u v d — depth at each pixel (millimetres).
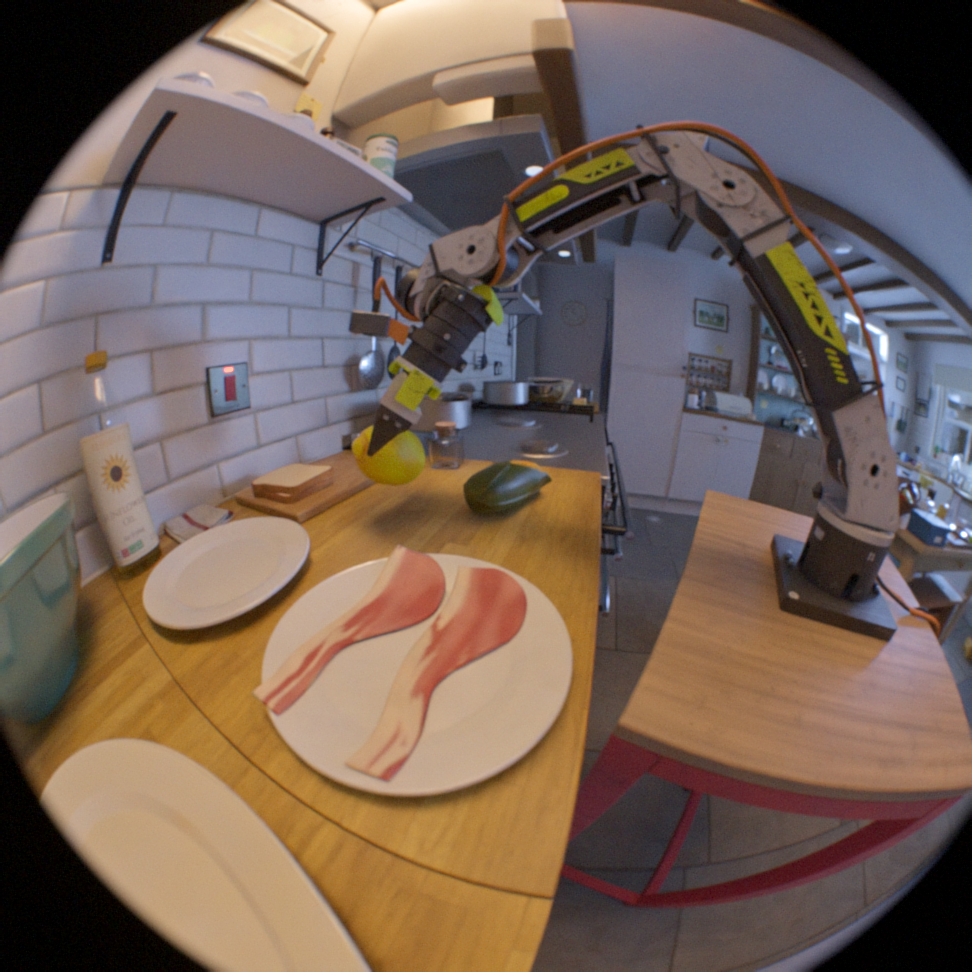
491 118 573
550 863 78
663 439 2384
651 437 2406
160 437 285
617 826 570
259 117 104
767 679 147
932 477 1331
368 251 634
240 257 324
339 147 244
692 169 141
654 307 2027
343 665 174
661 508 2639
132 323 184
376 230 631
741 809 505
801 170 552
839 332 137
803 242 1164
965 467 877
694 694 150
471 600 240
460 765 117
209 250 261
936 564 511
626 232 2004
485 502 378
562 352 2870
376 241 647
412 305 320
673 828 522
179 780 56
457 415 758
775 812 438
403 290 312
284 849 53
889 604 169
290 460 570
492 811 105
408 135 562
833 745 83
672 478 2464
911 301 868
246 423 449
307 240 448
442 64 219
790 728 108
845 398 152
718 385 2523
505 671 183
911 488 841
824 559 198
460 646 196
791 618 194
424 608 229
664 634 201
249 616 207
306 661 165
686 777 123
